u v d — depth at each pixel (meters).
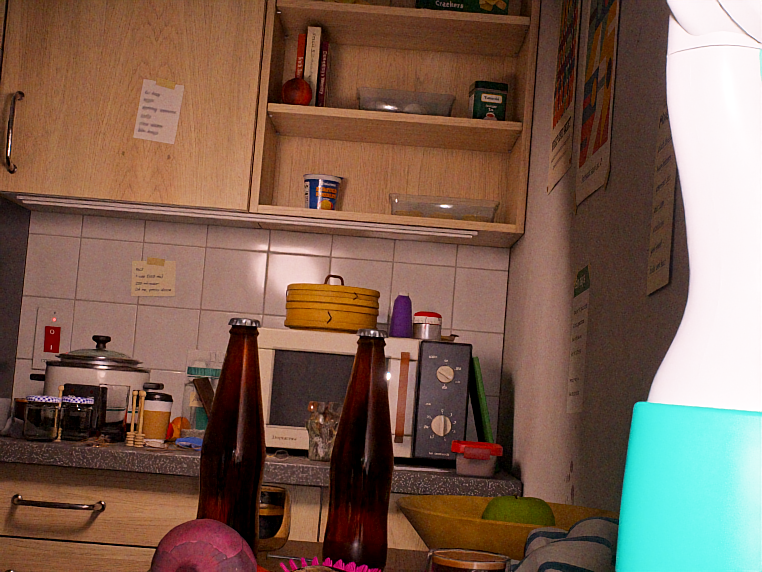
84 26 2.717
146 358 2.985
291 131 2.944
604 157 1.706
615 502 1.443
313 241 3.004
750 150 0.138
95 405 2.604
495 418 2.971
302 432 2.581
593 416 1.638
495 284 2.994
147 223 3.009
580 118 1.962
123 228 3.009
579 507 1.315
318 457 2.478
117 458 2.361
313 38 2.828
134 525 2.389
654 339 1.300
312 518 2.388
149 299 2.996
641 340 1.366
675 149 0.144
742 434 0.133
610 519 0.960
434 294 2.993
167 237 3.007
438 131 2.809
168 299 2.996
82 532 2.388
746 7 0.133
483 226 2.700
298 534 2.386
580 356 1.782
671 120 0.143
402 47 3.010
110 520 2.390
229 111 2.701
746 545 0.131
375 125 2.798
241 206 2.686
